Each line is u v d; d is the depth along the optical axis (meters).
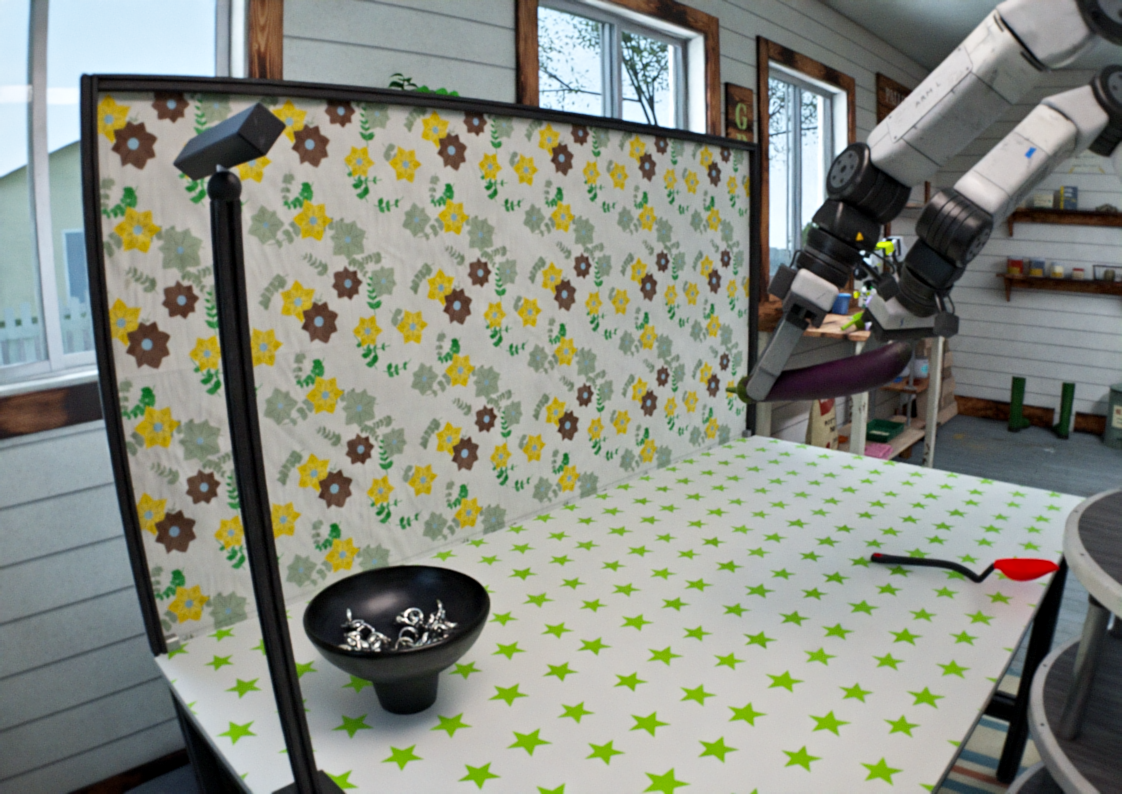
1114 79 0.817
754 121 2.940
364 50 1.639
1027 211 4.405
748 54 2.854
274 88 0.903
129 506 0.843
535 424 1.367
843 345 3.866
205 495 0.932
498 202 1.234
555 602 1.062
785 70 3.137
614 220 1.449
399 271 1.113
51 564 1.265
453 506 1.251
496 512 1.324
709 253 1.699
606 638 0.960
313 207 0.994
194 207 0.871
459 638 0.734
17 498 1.206
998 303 4.704
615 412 1.528
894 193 0.755
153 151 0.819
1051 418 4.555
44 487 1.246
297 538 1.042
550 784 0.682
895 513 1.353
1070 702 0.719
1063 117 0.822
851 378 0.788
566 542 1.276
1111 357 4.225
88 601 1.327
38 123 1.184
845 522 1.322
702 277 1.691
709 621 0.995
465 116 1.158
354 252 1.052
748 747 0.727
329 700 0.814
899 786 0.644
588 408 1.466
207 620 0.949
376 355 1.104
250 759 0.698
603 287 1.451
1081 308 4.315
